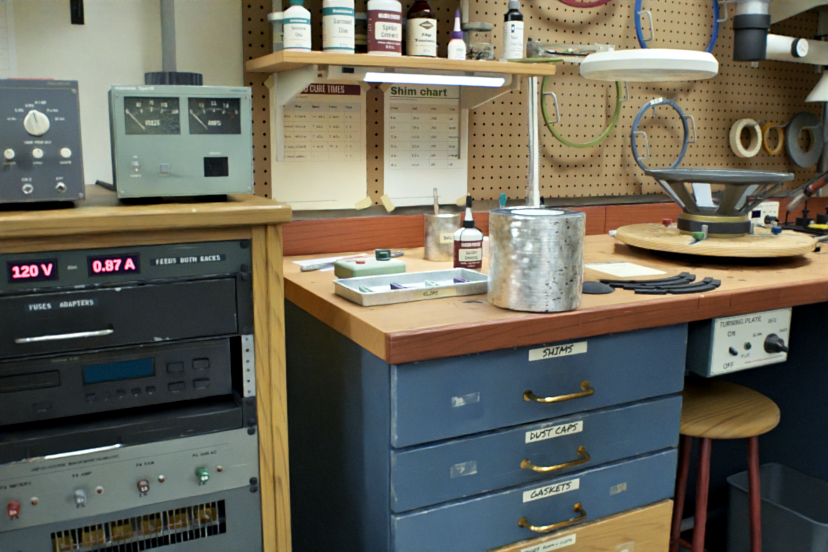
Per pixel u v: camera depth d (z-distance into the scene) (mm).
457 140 1786
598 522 1284
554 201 1974
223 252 1016
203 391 1068
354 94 1652
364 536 1203
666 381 1295
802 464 1928
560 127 1913
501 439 1156
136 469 1014
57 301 931
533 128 1786
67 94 927
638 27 1926
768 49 1983
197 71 1521
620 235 1679
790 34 2232
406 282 1321
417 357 1028
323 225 1651
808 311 1881
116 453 998
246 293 1041
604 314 1165
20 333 918
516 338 1097
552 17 1846
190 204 1024
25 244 901
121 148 979
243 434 1074
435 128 1754
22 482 950
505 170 1862
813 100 2160
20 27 1365
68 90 927
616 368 1237
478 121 1804
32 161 922
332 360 1266
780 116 2272
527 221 1105
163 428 1020
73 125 937
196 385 1055
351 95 1649
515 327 1093
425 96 1729
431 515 1122
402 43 1540
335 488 1307
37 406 965
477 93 1702
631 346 1244
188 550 1067
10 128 904
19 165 916
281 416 1084
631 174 2044
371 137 1689
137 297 974
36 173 927
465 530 1156
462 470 1133
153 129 994
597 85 1942
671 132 2083
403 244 1747
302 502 1488
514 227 1116
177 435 1031
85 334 921
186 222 965
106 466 995
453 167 1793
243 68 1541
